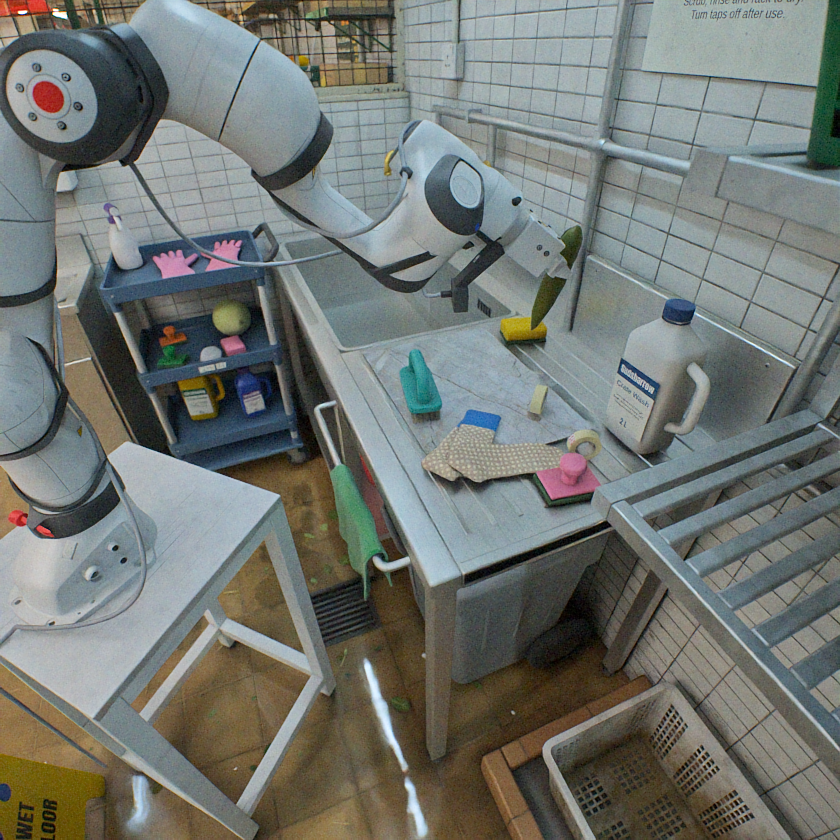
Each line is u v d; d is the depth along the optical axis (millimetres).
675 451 853
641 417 802
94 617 662
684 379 747
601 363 1079
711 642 1016
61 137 385
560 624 1278
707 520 539
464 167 580
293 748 1225
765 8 610
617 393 843
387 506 792
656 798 1075
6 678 1356
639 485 584
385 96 1700
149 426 1969
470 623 1036
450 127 1514
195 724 1269
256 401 1892
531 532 721
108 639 637
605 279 1024
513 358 1094
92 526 661
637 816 1050
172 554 747
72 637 638
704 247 809
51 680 592
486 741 1232
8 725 1254
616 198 964
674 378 738
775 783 926
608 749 1144
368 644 1446
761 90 652
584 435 803
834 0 273
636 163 894
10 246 458
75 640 635
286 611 1534
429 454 817
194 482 870
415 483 805
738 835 934
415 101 1696
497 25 1160
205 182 1647
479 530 726
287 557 916
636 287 949
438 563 677
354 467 1274
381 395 1003
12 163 430
